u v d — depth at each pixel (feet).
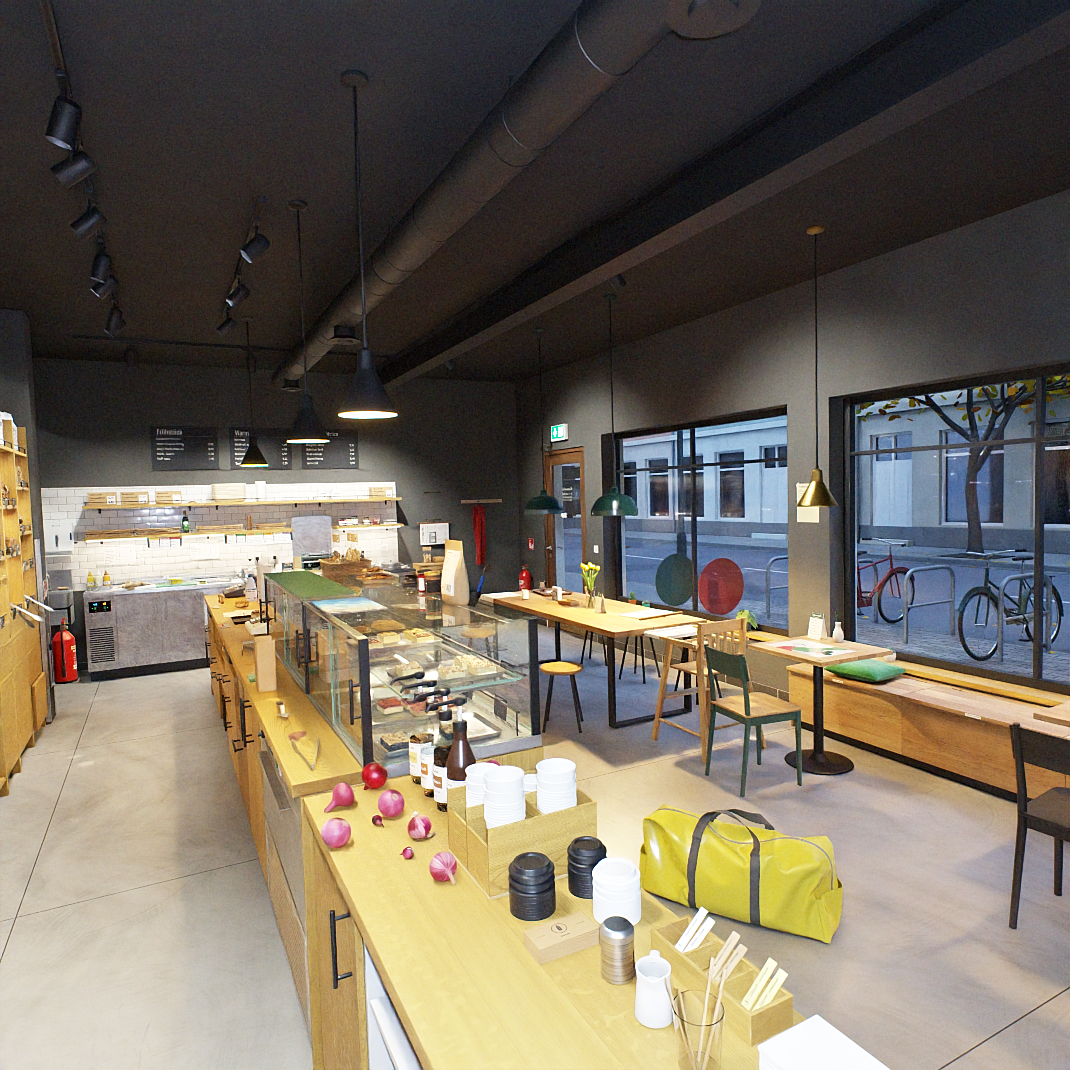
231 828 12.572
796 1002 7.926
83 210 12.324
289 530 27.233
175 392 26.128
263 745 9.432
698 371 21.444
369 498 28.735
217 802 13.686
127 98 8.984
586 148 10.624
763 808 12.763
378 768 6.751
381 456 29.734
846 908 9.666
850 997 7.980
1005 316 13.655
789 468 18.534
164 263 15.134
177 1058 7.376
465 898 4.898
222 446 26.922
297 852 7.150
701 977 3.828
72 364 24.639
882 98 8.483
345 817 6.204
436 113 9.540
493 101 9.289
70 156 9.467
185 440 26.324
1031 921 9.264
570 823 5.138
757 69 8.748
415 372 24.207
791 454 18.451
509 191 12.046
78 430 24.790
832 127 9.117
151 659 24.045
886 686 15.031
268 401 27.615
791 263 16.336
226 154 10.495
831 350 17.199
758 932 9.197
